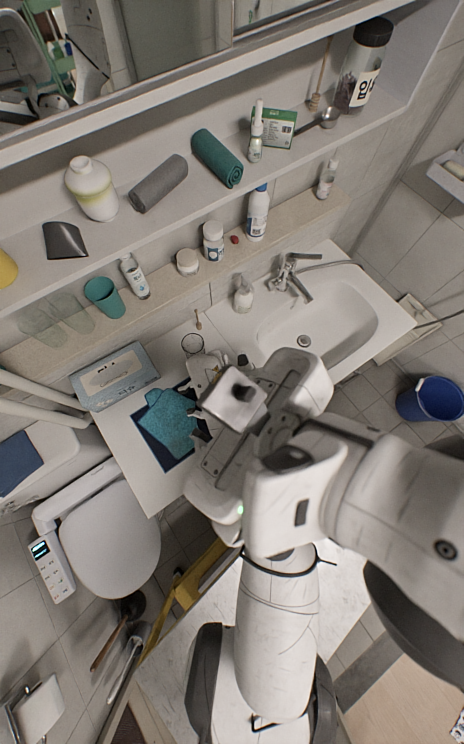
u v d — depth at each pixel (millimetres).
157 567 1359
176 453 724
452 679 162
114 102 299
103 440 1039
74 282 628
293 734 300
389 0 382
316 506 158
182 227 682
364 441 156
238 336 861
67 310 682
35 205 452
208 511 220
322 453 158
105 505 1030
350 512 145
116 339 735
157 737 1158
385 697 1202
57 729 781
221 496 220
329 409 1619
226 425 193
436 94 840
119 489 1050
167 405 748
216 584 770
